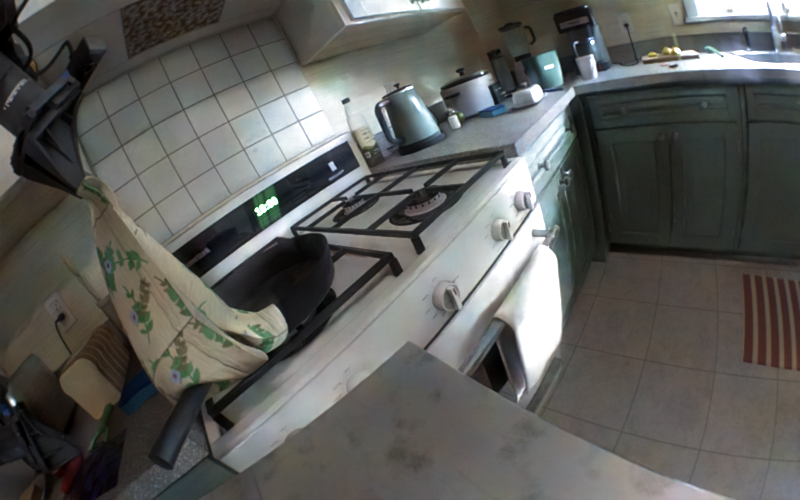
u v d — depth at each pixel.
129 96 0.595
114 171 0.600
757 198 0.545
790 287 0.430
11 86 0.095
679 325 0.781
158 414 0.295
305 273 0.483
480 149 0.685
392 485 0.135
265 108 0.869
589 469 0.094
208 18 0.621
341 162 0.957
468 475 0.124
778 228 0.484
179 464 0.228
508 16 1.383
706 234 0.818
